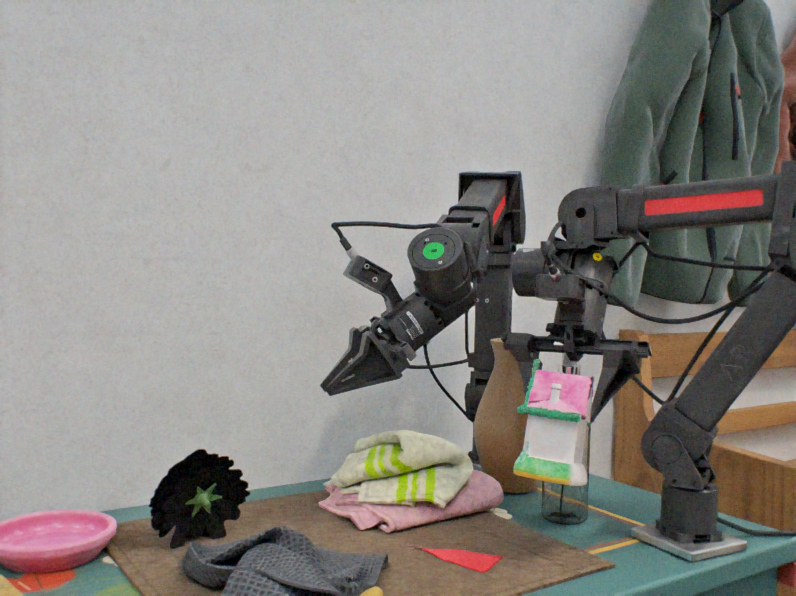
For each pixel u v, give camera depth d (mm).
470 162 1348
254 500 1011
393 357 848
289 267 1162
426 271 839
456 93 1325
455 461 972
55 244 978
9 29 938
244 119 1112
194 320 1083
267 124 1132
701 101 1445
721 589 869
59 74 972
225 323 1109
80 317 998
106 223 1011
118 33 1010
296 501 996
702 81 1426
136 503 1049
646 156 1424
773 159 1679
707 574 819
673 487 870
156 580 734
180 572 754
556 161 1465
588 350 882
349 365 859
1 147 939
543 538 880
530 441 809
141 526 885
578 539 892
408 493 913
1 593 644
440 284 855
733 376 837
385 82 1243
